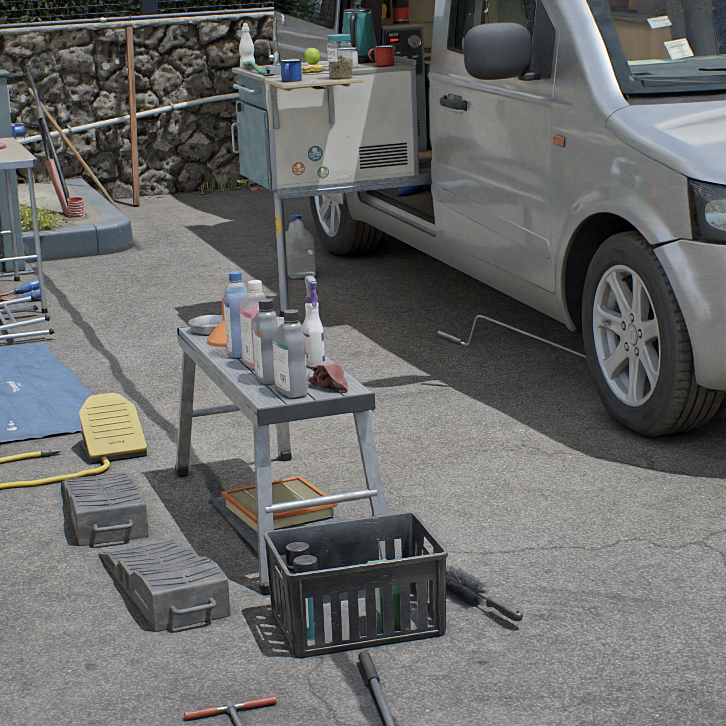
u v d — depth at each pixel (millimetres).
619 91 5334
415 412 5745
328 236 8351
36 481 5164
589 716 3583
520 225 5971
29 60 9863
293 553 4033
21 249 8196
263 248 8580
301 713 3651
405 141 6816
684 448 5260
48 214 8561
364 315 7112
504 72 5627
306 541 4146
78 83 9999
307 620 3983
